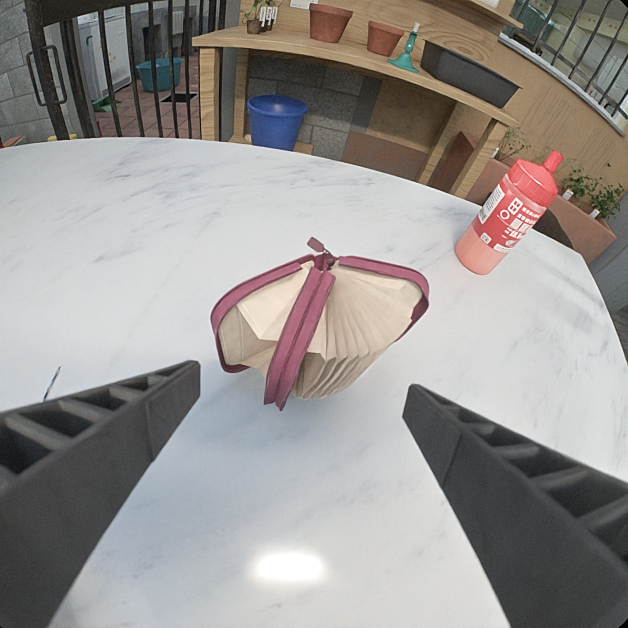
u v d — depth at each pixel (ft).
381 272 0.567
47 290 0.765
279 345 0.466
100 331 0.743
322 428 0.732
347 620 0.463
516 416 0.839
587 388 0.967
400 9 2.291
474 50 2.524
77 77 1.346
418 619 0.468
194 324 0.818
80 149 1.218
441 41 2.551
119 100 6.803
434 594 0.512
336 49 2.073
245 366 0.776
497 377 0.909
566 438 0.818
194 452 0.639
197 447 0.647
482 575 0.542
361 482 0.671
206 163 1.247
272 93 3.623
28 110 3.257
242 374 0.770
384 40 2.249
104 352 0.715
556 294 1.259
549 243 1.544
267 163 1.315
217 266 0.940
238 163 1.280
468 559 0.571
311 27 2.224
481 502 0.174
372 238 1.147
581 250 4.097
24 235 0.856
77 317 0.746
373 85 3.371
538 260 1.382
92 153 1.203
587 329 1.183
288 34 2.385
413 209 1.326
